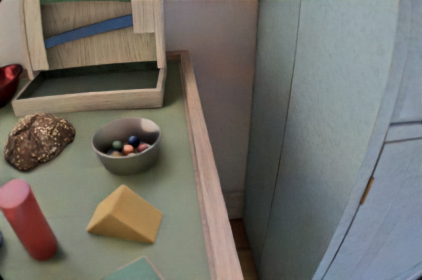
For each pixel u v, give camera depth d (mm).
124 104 494
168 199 339
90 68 596
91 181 359
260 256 810
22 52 618
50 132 397
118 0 484
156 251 282
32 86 543
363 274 514
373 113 292
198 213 323
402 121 299
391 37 242
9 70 571
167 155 402
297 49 471
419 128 307
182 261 274
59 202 328
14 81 512
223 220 292
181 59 638
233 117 816
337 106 367
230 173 929
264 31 626
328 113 393
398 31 232
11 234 279
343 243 415
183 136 437
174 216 319
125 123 411
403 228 440
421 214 431
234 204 985
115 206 278
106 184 356
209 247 288
